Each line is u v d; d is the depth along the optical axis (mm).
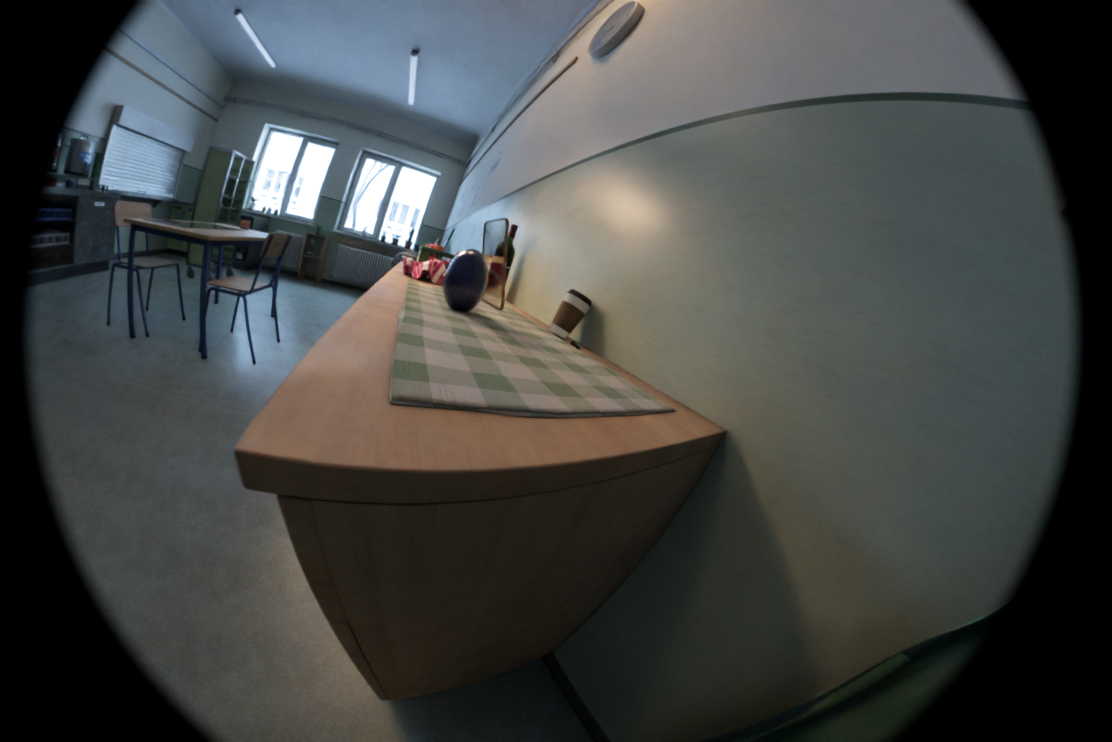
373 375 169
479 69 2029
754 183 319
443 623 159
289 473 74
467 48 1713
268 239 1014
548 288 798
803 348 248
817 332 235
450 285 471
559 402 236
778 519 220
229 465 525
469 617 173
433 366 217
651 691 223
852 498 157
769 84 276
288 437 83
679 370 399
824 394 216
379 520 102
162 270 1175
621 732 201
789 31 213
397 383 167
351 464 91
